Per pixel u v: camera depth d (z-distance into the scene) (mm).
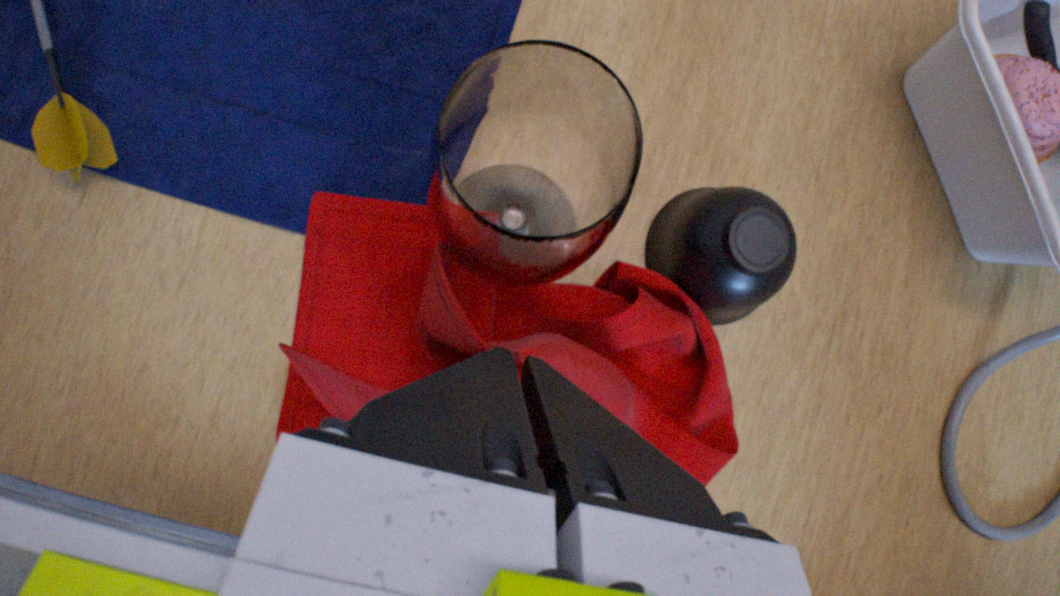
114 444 278
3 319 275
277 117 290
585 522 96
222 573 79
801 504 311
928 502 319
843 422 316
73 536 75
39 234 279
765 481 310
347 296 291
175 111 285
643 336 262
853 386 317
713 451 288
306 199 289
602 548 93
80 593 69
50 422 275
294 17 293
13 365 274
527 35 309
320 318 290
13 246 277
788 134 321
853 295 320
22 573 75
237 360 286
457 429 110
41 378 275
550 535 91
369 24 297
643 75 314
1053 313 334
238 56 289
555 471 116
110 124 281
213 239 288
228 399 285
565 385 149
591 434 128
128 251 283
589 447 123
